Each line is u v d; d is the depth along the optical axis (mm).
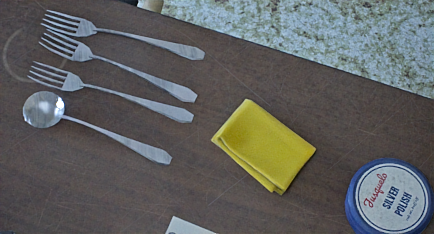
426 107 931
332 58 1831
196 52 956
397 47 1845
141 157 902
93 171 895
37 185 887
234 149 893
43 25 975
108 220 871
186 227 861
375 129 918
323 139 913
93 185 888
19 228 866
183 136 913
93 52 959
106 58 956
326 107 930
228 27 1864
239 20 1873
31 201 879
